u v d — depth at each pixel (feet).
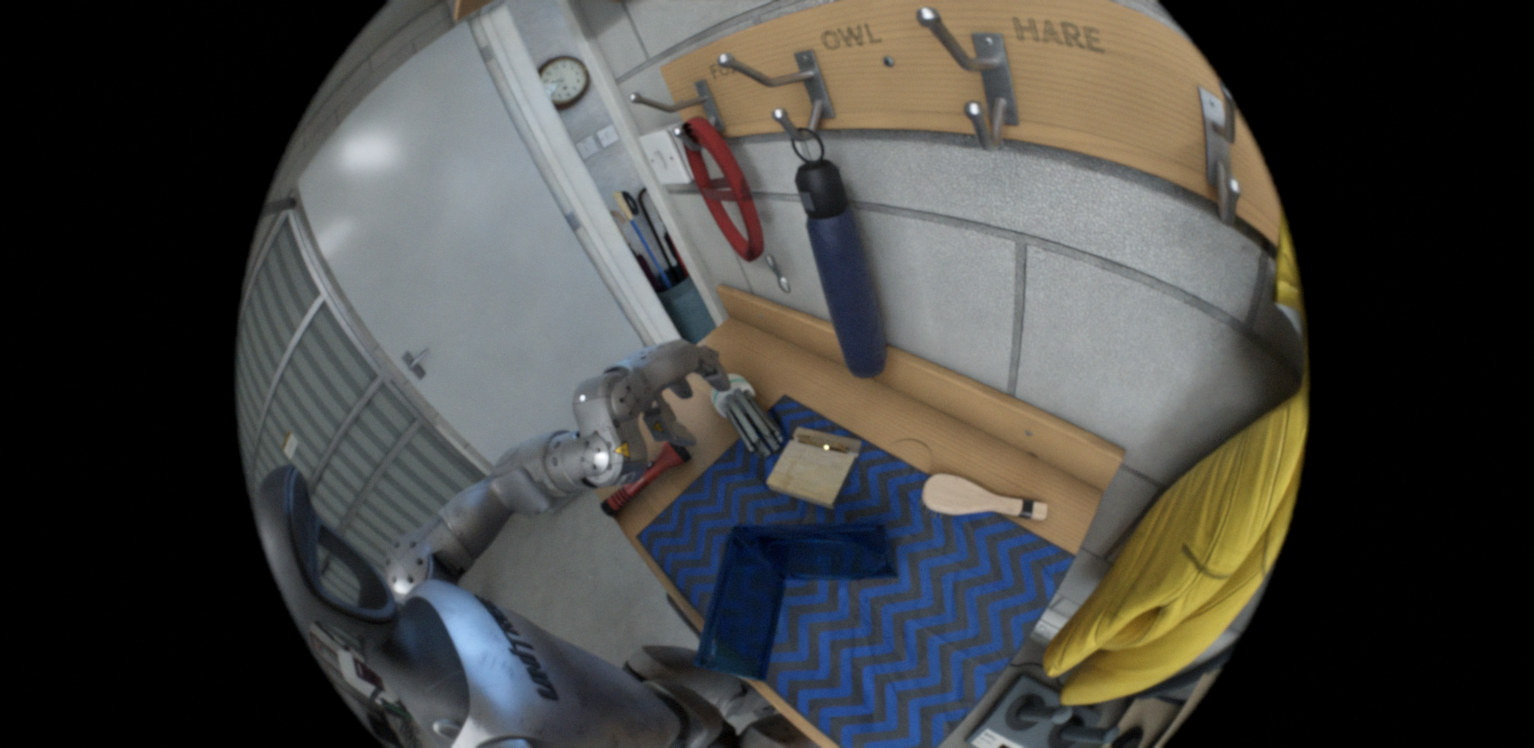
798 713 1.051
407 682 0.431
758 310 2.336
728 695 2.315
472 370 4.302
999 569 1.178
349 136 1.955
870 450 1.701
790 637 1.263
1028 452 1.415
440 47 2.246
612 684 1.016
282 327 2.472
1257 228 0.282
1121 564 0.922
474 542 1.075
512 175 3.703
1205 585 0.429
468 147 3.201
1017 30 0.507
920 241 1.247
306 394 3.129
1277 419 0.277
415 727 2.873
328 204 2.144
